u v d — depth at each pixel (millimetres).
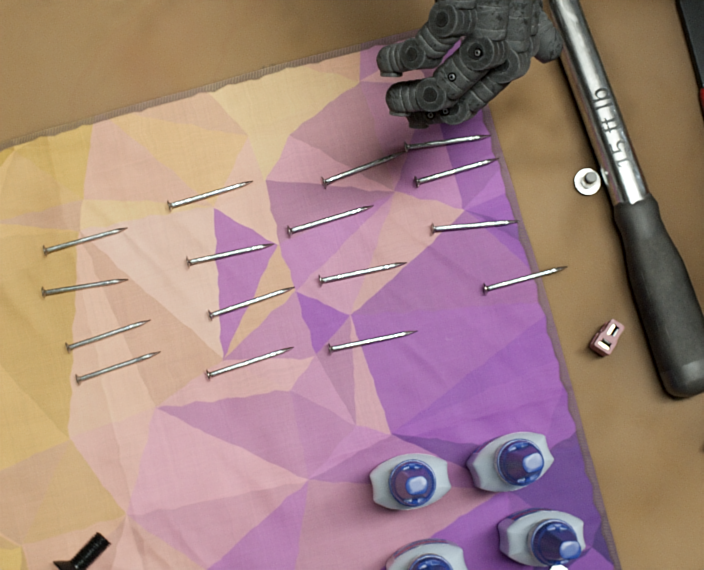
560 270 607
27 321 614
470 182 619
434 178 616
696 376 569
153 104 634
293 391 602
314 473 593
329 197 620
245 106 632
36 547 591
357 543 585
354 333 606
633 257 588
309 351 605
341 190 621
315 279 613
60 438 601
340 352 605
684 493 584
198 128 630
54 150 630
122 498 593
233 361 606
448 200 618
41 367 609
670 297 578
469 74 478
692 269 606
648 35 632
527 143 623
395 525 586
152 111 633
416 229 615
